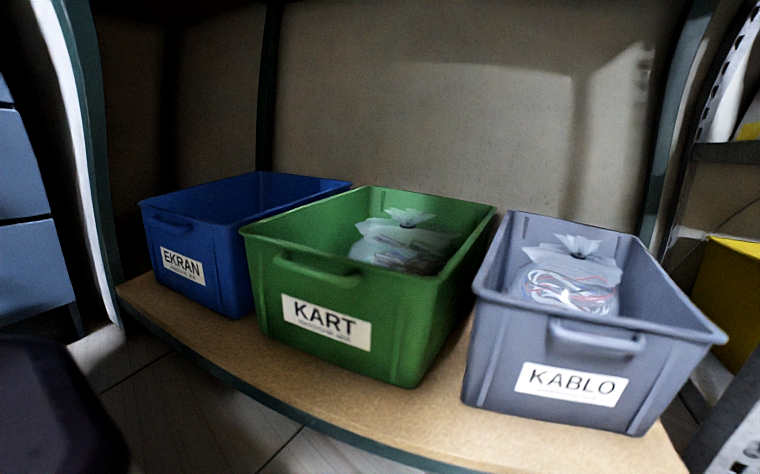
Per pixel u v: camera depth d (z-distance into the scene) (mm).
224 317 555
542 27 635
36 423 180
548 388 350
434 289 377
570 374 334
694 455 376
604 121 641
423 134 826
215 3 858
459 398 422
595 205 701
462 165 809
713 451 353
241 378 444
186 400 508
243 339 506
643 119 598
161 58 1070
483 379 381
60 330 570
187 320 528
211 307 563
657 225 641
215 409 505
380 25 785
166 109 1122
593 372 322
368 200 794
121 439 186
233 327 532
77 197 574
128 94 992
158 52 1049
